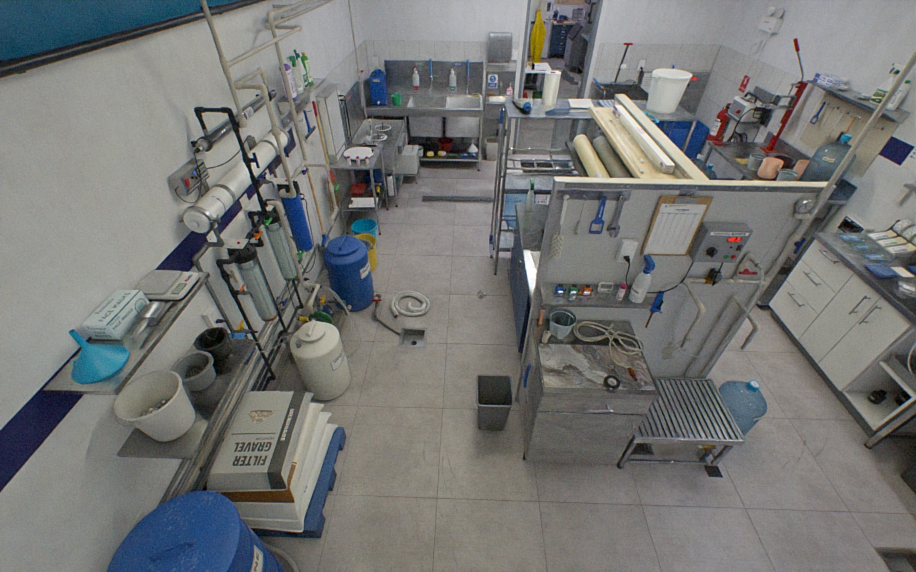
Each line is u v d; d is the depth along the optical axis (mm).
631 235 1923
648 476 2471
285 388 2936
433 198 5107
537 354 2112
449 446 2609
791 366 3121
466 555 2147
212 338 1990
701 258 1907
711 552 2166
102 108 1498
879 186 3141
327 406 2826
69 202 1382
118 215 1578
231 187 2083
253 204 2515
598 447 2301
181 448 1612
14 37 1203
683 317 2270
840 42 3500
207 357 1843
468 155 5703
